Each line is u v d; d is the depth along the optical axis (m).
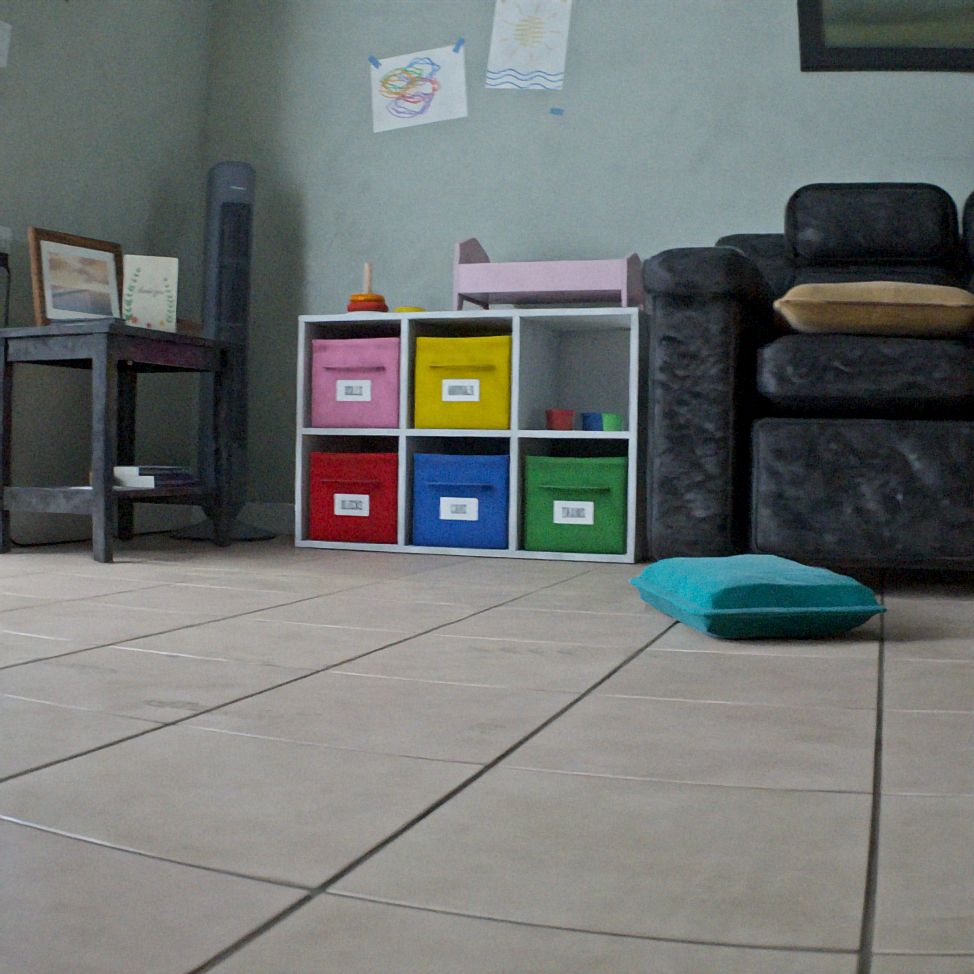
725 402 2.069
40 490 2.437
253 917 0.591
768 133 2.890
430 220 3.181
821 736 1.018
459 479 2.787
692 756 0.958
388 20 3.218
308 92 3.298
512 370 2.724
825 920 0.590
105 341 2.367
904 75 2.774
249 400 3.361
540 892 0.646
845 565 2.037
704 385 2.076
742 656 1.444
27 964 0.495
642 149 2.994
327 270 3.279
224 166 3.073
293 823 0.760
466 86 3.145
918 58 2.732
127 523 2.939
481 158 3.133
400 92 3.206
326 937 0.570
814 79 2.849
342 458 2.883
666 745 0.996
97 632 1.503
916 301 1.988
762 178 2.898
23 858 0.644
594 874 0.676
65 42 2.747
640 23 2.990
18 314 2.667
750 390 2.199
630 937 0.583
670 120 2.970
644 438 2.721
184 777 0.855
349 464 2.877
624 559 2.644
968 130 2.727
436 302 3.177
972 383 1.921
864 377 1.973
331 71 3.275
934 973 0.507
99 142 2.929
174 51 3.228
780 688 1.239
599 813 0.801
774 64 2.880
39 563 2.324
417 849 0.718
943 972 0.507
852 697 1.184
